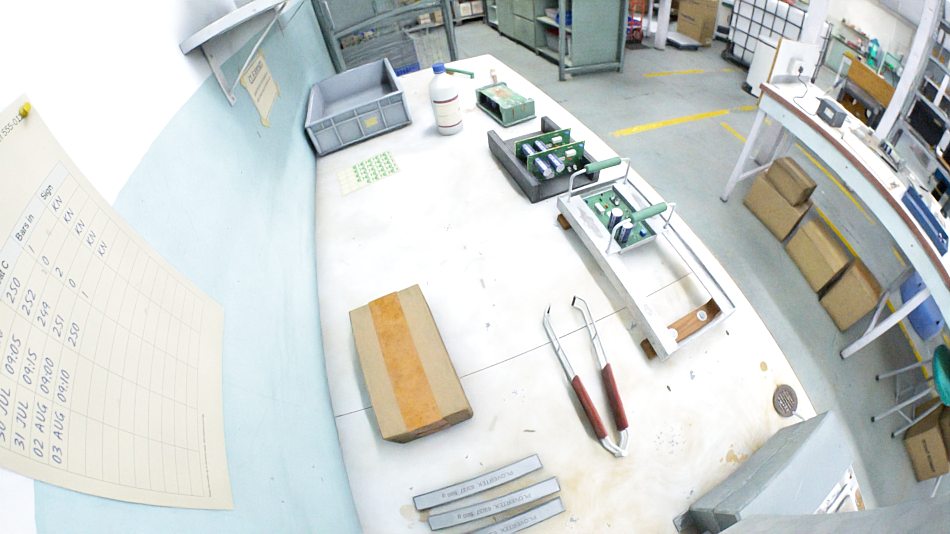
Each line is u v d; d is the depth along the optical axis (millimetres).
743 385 390
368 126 892
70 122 105
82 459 70
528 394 453
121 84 163
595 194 671
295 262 545
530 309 535
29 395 50
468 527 346
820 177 1662
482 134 853
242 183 415
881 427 614
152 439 135
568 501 352
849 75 1378
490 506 351
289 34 884
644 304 461
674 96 2427
